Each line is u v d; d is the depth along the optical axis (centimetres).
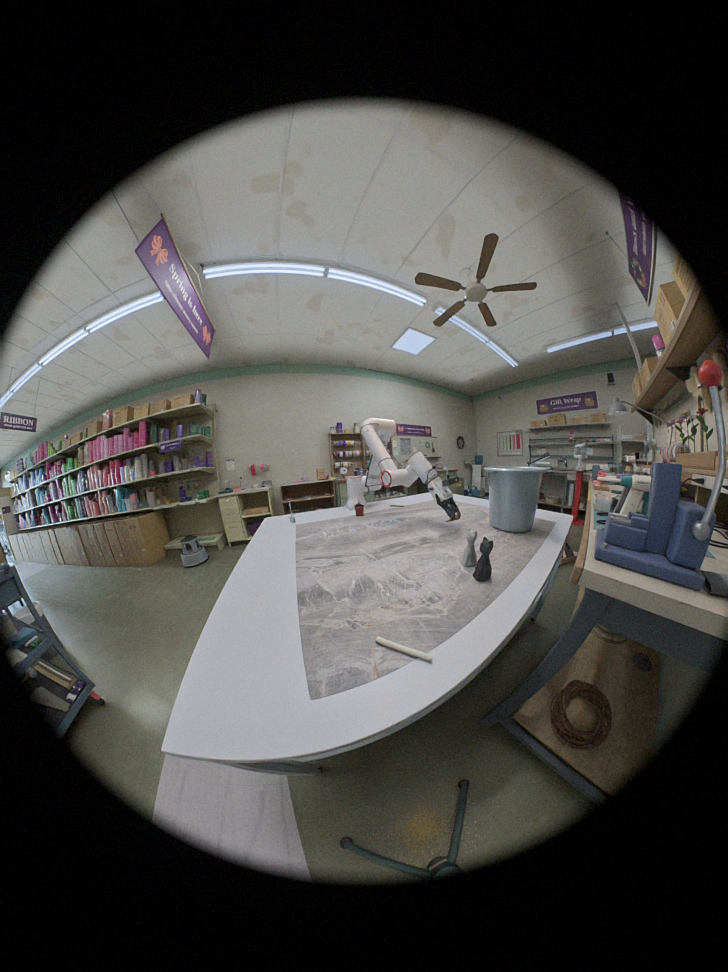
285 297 113.6
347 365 291.7
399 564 48.1
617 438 115.3
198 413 193.6
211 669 13.4
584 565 15.4
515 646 57.0
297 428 279.3
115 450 105.2
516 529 53.7
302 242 53.1
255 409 246.1
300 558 54.3
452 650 19.3
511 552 42.9
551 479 270.5
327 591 37.9
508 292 84.5
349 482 116.0
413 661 18.9
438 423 396.0
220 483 238.8
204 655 15.3
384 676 17.0
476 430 456.3
